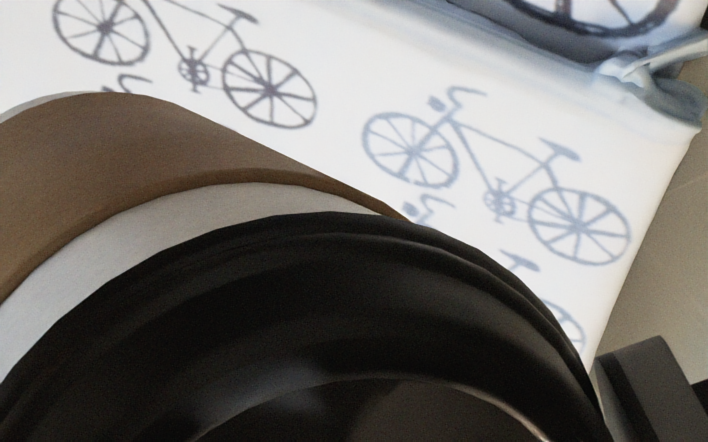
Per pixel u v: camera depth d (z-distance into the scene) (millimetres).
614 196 308
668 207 332
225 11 314
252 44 318
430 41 301
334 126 325
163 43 325
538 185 312
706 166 323
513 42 300
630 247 315
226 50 322
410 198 330
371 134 322
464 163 316
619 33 299
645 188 305
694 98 299
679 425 164
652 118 294
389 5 301
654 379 169
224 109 332
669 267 342
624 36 299
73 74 337
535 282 329
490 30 301
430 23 301
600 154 302
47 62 336
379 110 316
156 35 324
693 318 349
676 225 335
